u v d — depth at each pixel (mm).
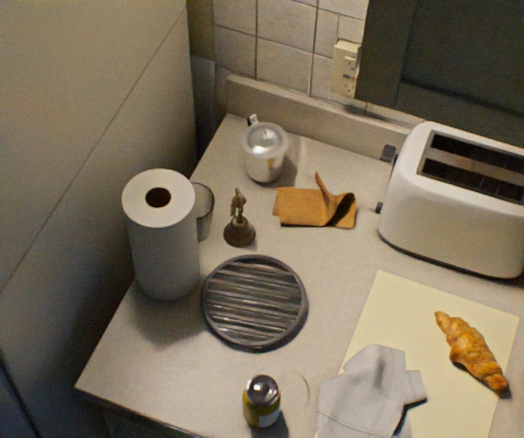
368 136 1714
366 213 1688
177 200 1415
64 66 1210
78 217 1420
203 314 1543
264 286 1596
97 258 1557
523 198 1480
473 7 1014
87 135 1353
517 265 1564
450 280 1611
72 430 1725
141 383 1488
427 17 1050
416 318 1565
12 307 1298
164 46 1535
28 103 1149
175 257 1468
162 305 1571
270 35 1623
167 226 1391
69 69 1227
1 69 1061
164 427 1466
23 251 1273
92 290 1584
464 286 1604
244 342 1514
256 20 1611
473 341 1489
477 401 1481
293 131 1786
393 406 1453
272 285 1598
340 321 1560
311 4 1529
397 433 1426
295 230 1664
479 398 1484
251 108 1778
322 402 1455
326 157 1761
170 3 1498
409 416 1464
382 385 1469
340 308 1574
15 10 1048
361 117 1689
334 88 1639
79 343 1608
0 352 1313
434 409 1472
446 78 1114
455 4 1021
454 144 1558
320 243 1649
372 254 1638
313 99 1712
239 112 1802
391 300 1584
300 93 1715
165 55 1553
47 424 1586
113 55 1349
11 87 1096
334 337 1543
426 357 1524
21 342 1367
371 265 1625
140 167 1614
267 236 1655
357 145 1747
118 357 1514
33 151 1204
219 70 1750
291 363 1514
